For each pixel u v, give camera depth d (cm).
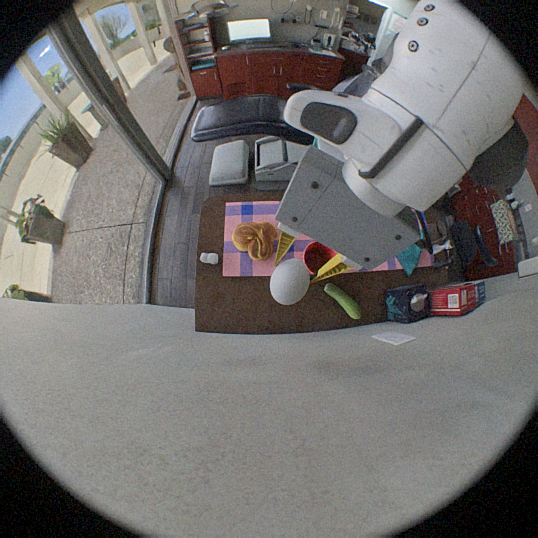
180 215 159.7
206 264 61.5
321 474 5.3
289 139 111.0
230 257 61.7
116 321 50.5
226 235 63.6
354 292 58.7
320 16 82.8
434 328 31.9
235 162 152.8
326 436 9.8
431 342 24.5
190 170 172.6
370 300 57.9
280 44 125.8
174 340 42.1
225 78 154.8
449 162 5.4
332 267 23.1
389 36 126.7
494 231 87.7
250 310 57.8
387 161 7.5
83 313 47.4
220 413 14.2
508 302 19.2
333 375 23.0
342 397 16.3
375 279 59.7
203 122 107.4
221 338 49.5
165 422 10.6
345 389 18.1
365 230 15.0
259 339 49.6
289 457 7.7
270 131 102.6
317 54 117.9
